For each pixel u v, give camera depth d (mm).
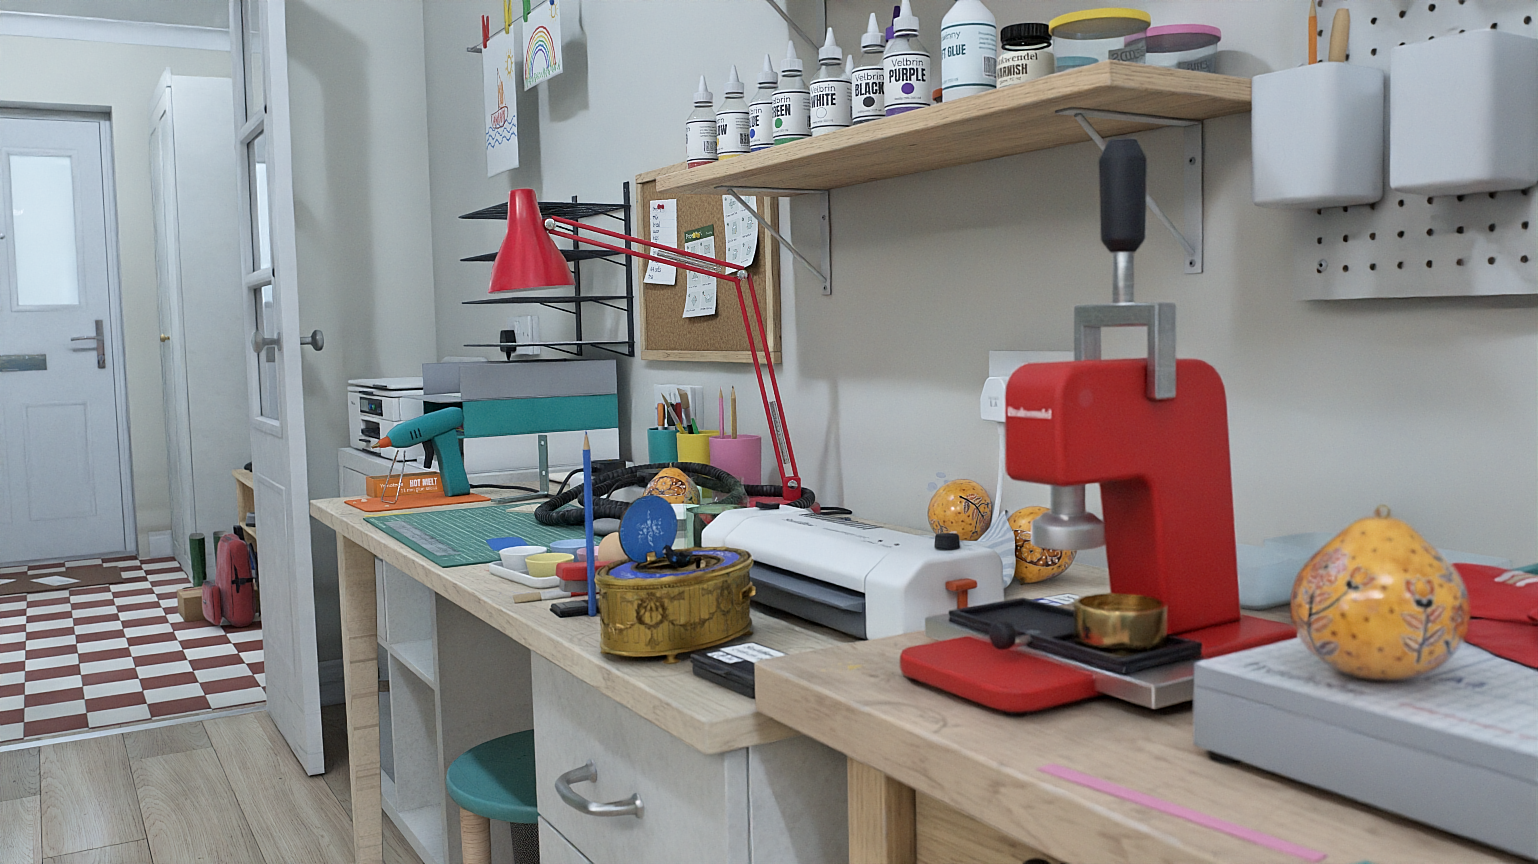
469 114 3144
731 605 1040
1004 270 1471
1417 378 1037
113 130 5602
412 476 2079
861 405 1741
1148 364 786
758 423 1989
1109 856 575
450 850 2221
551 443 2308
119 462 5897
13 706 3437
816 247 1814
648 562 1072
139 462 5739
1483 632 674
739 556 1088
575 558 1401
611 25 2376
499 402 2252
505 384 2257
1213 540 833
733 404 1871
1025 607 874
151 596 4905
